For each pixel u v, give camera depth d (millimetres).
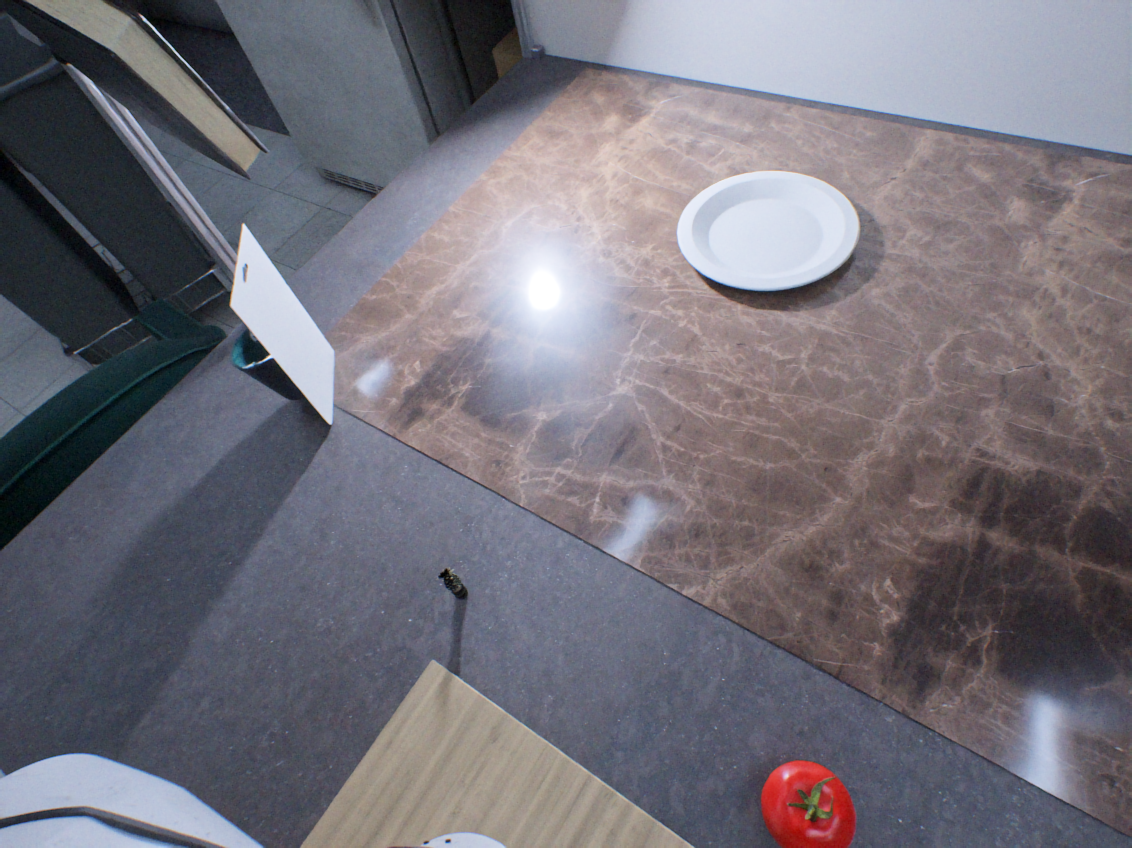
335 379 885
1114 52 786
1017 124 901
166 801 269
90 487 859
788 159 967
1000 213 839
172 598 746
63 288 1906
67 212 2898
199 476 836
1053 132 885
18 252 1783
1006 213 837
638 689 606
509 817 553
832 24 935
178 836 248
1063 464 649
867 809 526
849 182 918
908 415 707
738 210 923
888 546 635
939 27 866
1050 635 569
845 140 968
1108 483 631
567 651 636
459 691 617
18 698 711
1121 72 797
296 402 877
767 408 743
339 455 815
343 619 695
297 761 624
